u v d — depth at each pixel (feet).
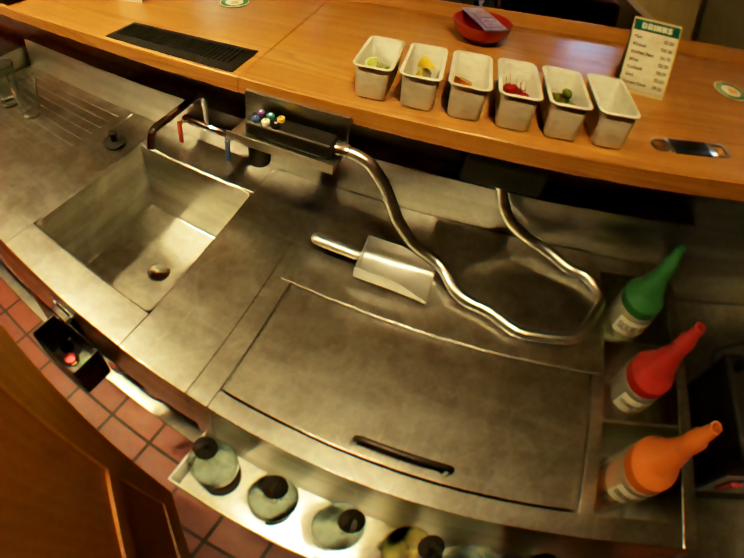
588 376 1.152
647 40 1.890
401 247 2.099
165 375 1.594
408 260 2.090
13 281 3.927
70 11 4.081
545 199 1.970
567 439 0.903
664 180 1.317
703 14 7.077
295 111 2.457
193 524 1.883
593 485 0.635
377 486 0.985
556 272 1.790
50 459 0.826
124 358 1.813
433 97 2.083
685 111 1.652
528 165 1.753
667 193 1.601
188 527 1.854
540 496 0.708
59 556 0.496
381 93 2.246
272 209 2.700
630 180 1.433
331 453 1.171
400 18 3.450
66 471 0.873
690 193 1.228
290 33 3.309
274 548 1.647
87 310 1.943
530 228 2.060
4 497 0.503
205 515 1.970
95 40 3.466
